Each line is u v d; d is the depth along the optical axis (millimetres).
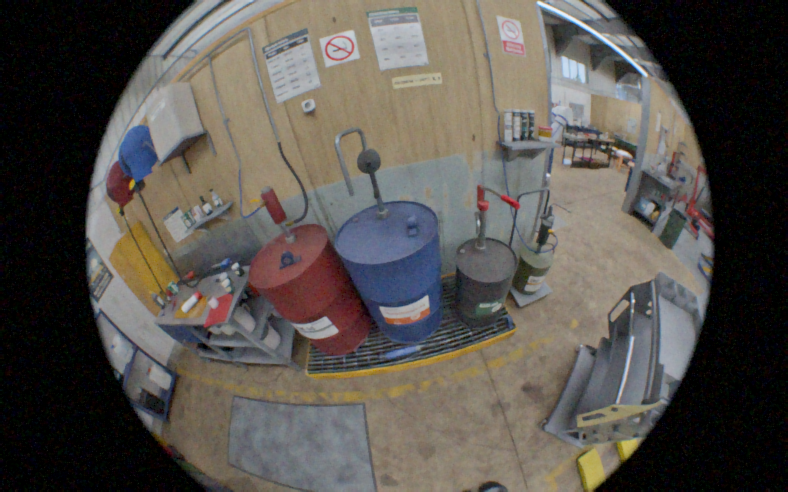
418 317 1148
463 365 1259
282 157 1004
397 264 846
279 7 431
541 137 1067
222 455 531
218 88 635
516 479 453
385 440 892
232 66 585
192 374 1187
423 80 902
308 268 896
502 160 1169
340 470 692
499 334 1270
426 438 872
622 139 3483
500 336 1245
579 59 3319
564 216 2336
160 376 776
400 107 993
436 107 1013
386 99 953
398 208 1197
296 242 1122
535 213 1622
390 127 1060
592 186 2881
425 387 1183
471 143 1176
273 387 1238
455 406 1023
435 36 727
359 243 985
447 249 1709
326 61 751
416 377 1259
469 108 1029
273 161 1041
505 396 979
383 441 887
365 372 1250
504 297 1125
